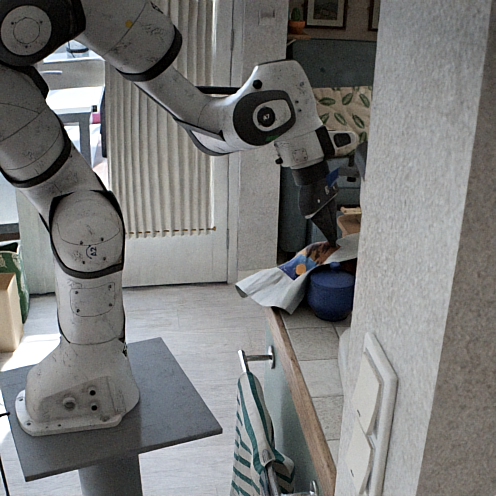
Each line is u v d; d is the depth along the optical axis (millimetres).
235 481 1456
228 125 1118
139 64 995
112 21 930
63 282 1121
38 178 1013
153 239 3198
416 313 586
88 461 1183
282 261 3633
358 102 3645
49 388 1214
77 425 1241
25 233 3043
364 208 701
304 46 3593
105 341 1209
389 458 686
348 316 1277
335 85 3698
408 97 555
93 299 1150
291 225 3462
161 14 975
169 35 992
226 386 2717
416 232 570
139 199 3060
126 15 934
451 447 599
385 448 683
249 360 1364
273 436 1233
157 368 1416
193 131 1193
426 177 537
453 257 504
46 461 1174
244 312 3182
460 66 454
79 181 1102
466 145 462
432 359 560
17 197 2948
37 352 2837
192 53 2751
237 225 3234
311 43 3595
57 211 1067
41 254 3106
